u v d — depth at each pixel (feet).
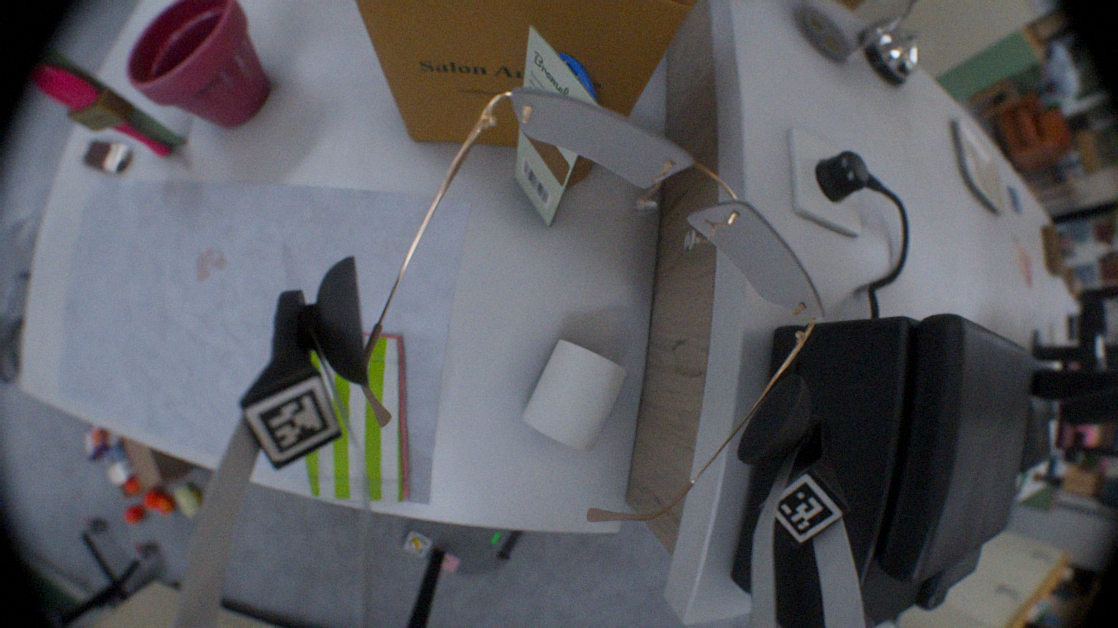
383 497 1.008
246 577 2.818
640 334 1.216
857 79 0.886
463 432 1.096
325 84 1.042
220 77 0.718
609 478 1.175
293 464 0.980
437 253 1.104
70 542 2.113
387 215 1.078
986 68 3.843
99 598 1.735
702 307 0.900
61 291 0.752
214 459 0.916
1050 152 5.030
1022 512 5.892
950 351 0.326
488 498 1.099
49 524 2.017
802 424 0.334
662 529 0.894
